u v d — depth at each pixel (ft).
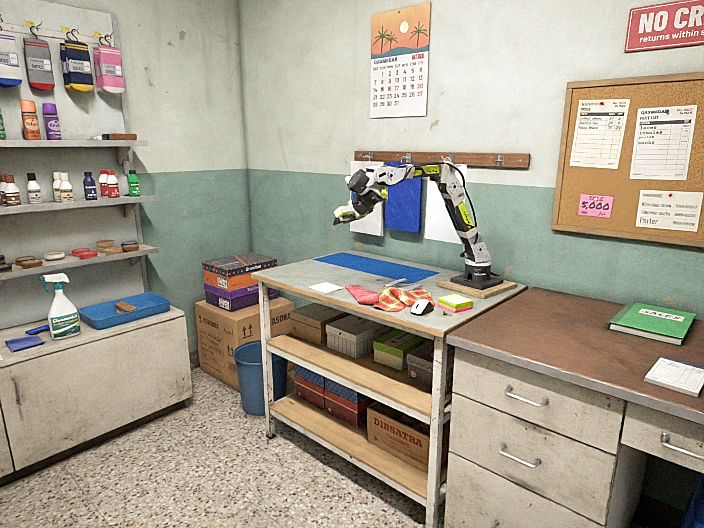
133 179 7.070
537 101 5.345
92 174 7.103
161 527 5.356
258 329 8.252
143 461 6.463
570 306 5.064
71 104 6.738
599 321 4.639
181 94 7.988
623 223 4.952
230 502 5.731
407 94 6.443
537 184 5.523
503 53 5.497
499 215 5.912
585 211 5.173
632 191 4.840
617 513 4.161
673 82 4.442
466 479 4.584
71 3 6.588
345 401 6.305
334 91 7.340
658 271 4.867
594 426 3.647
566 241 5.427
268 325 6.529
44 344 6.113
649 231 4.807
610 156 4.911
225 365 8.385
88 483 6.043
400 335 6.045
